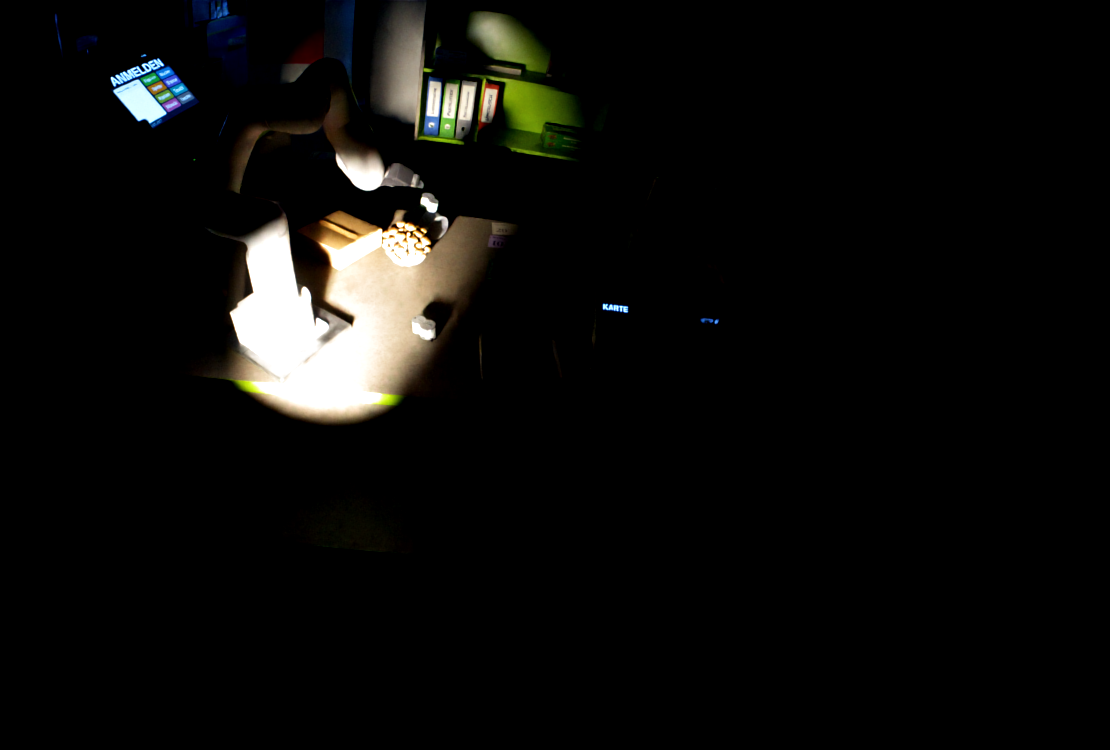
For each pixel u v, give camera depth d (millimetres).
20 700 670
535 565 1461
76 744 684
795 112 2149
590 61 2255
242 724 953
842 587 1716
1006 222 682
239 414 788
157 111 1022
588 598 1521
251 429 825
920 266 890
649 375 968
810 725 1267
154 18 4529
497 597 1459
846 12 1713
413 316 939
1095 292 1029
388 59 2380
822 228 1037
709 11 2268
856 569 1794
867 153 1045
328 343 821
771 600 1629
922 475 1569
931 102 2036
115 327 721
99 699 815
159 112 1030
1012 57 2164
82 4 3040
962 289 776
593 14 2228
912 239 911
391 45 2312
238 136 610
